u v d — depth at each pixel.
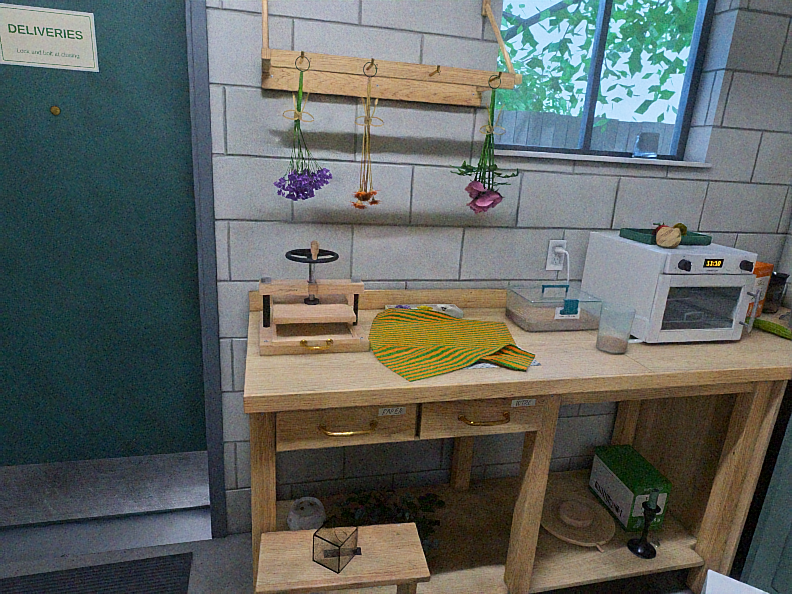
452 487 2.127
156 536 1.967
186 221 1.780
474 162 1.803
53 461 1.912
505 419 1.360
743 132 2.023
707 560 1.808
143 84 1.633
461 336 1.636
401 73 1.374
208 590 1.754
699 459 1.910
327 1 1.552
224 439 1.884
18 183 1.631
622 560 1.797
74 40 1.556
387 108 1.682
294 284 1.494
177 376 1.929
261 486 1.306
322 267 1.785
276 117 1.612
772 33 1.929
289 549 1.284
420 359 1.429
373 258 1.818
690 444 1.950
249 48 1.540
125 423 1.935
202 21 1.482
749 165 2.074
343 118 1.659
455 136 1.761
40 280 1.726
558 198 1.919
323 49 1.587
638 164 1.956
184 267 1.822
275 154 1.643
